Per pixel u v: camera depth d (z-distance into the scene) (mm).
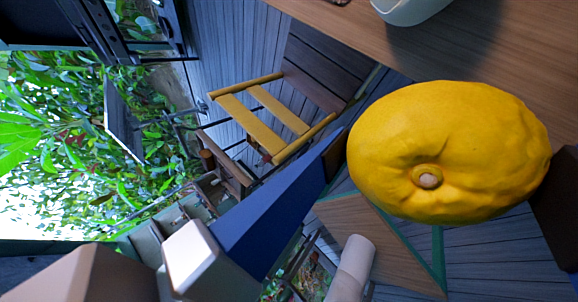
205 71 2112
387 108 61
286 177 62
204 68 2085
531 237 773
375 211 447
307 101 1247
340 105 624
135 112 5090
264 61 1335
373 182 64
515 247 830
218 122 1142
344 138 88
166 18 1795
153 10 2604
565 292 787
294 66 673
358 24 246
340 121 1142
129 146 2065
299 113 1367
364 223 497
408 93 59
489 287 1028
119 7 2411
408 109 54
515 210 757
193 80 2522
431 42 206
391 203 62
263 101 584
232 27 1382
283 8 310
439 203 52
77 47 1611
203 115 3044
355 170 72
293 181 59
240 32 1350
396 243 449
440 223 57
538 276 827
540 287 845
